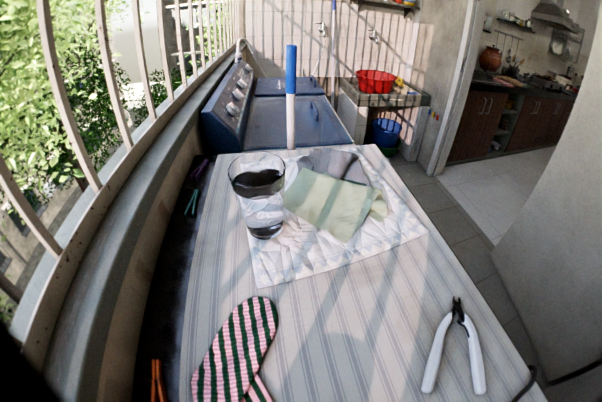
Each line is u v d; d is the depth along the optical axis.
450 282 0.285
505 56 2.286
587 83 0.616
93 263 0.161
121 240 0.200
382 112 2.405
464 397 0.139
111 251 0.183
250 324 0.219
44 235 0.114
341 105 2.120
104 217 0.219
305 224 0.378
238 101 0.798
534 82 2.414
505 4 1.960
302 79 1.307
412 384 0.165
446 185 1.829
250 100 0.993
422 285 0.284
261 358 0.183
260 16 1.684
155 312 0.210
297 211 0.400
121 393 0.095
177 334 0.195
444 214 1.534
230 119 0.656
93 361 0.084
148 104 0.398
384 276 0.299
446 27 1.563
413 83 2.097
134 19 0.315
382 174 0.517
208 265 0.286
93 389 0.064
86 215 0.185
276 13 1.704
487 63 2.010
